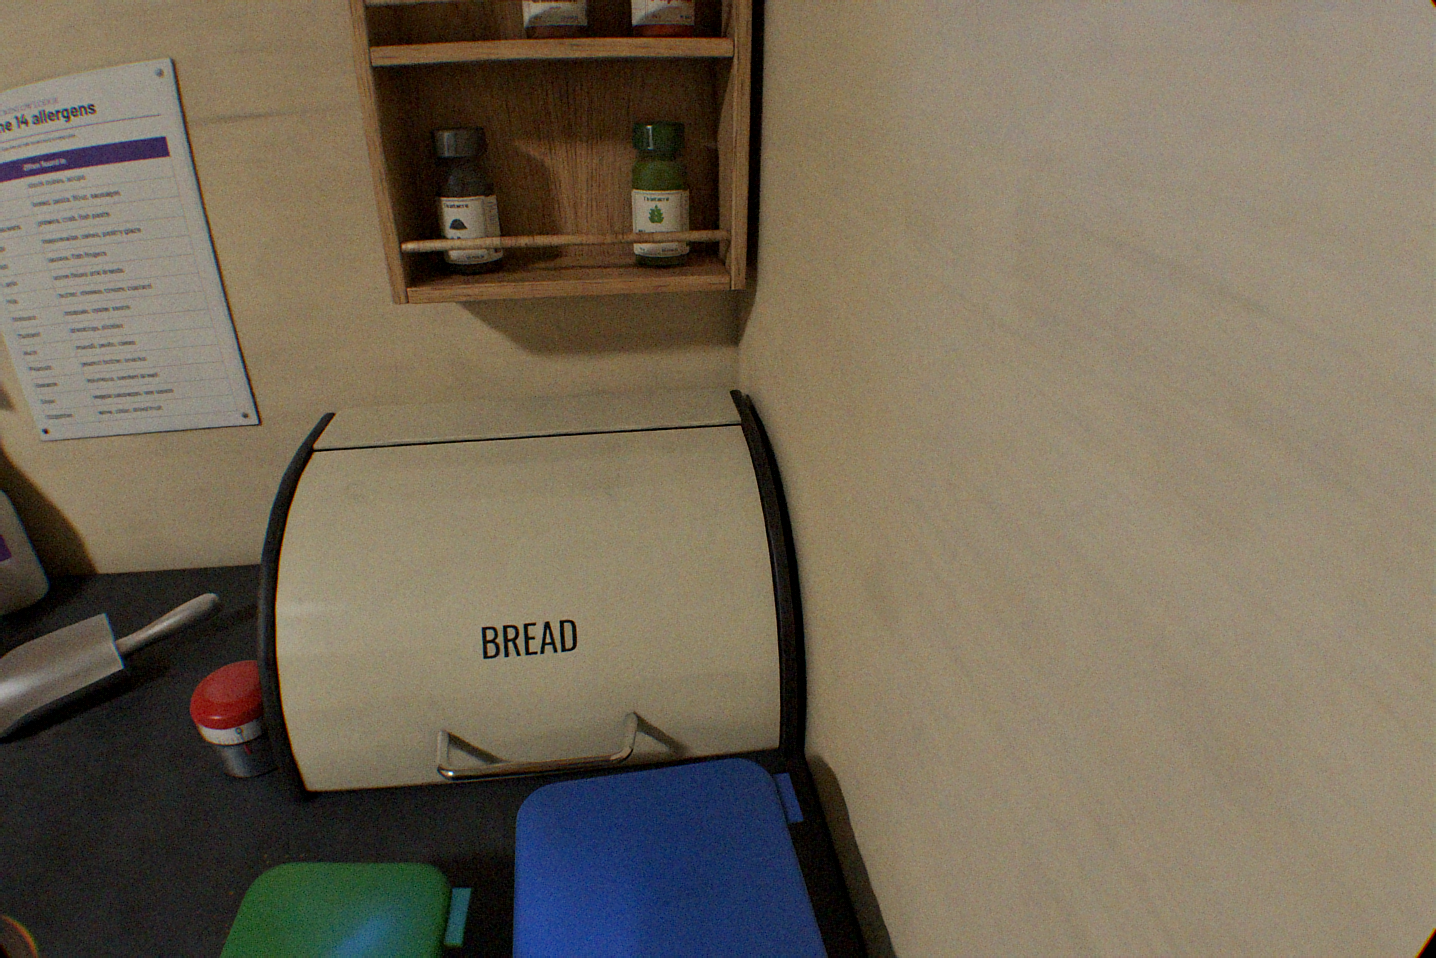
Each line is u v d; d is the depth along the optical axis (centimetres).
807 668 48.3
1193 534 14.5
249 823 44.2
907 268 28.0
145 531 66.2
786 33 42.3
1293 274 11.6
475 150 50.6
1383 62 9.1
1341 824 10.8
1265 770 12.6
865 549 35.2
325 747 44.6
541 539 47.5
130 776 46.5
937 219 25.2
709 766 39.4
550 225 58.5
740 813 36.8
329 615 44.5
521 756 46.9
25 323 55.0
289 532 46.4
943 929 28.0
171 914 38.1
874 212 31.0
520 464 51.3
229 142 52.1
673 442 54.0
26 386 57.5
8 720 49.3
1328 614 11.3
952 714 26.6
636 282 53.7
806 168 40.6
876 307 31.6
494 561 46.7
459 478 50.1
